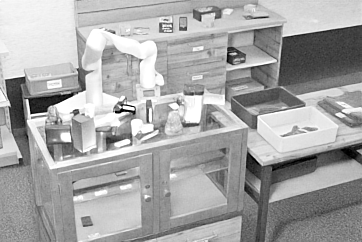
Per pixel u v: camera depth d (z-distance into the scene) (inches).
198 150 119.67
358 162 147.20
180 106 121.70
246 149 124.62
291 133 133.37
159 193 120.32
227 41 211.36
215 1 201.50
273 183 138.44
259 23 191.76
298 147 129.13
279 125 137.75
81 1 182.50
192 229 128.02
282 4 214.75
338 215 160.95
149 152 114.83
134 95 185.10
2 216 158.13
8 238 150.44
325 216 160.47
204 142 119.43
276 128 136.94
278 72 205.44
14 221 156.39
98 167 111.68
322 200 166.76
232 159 124.38
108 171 112.98
